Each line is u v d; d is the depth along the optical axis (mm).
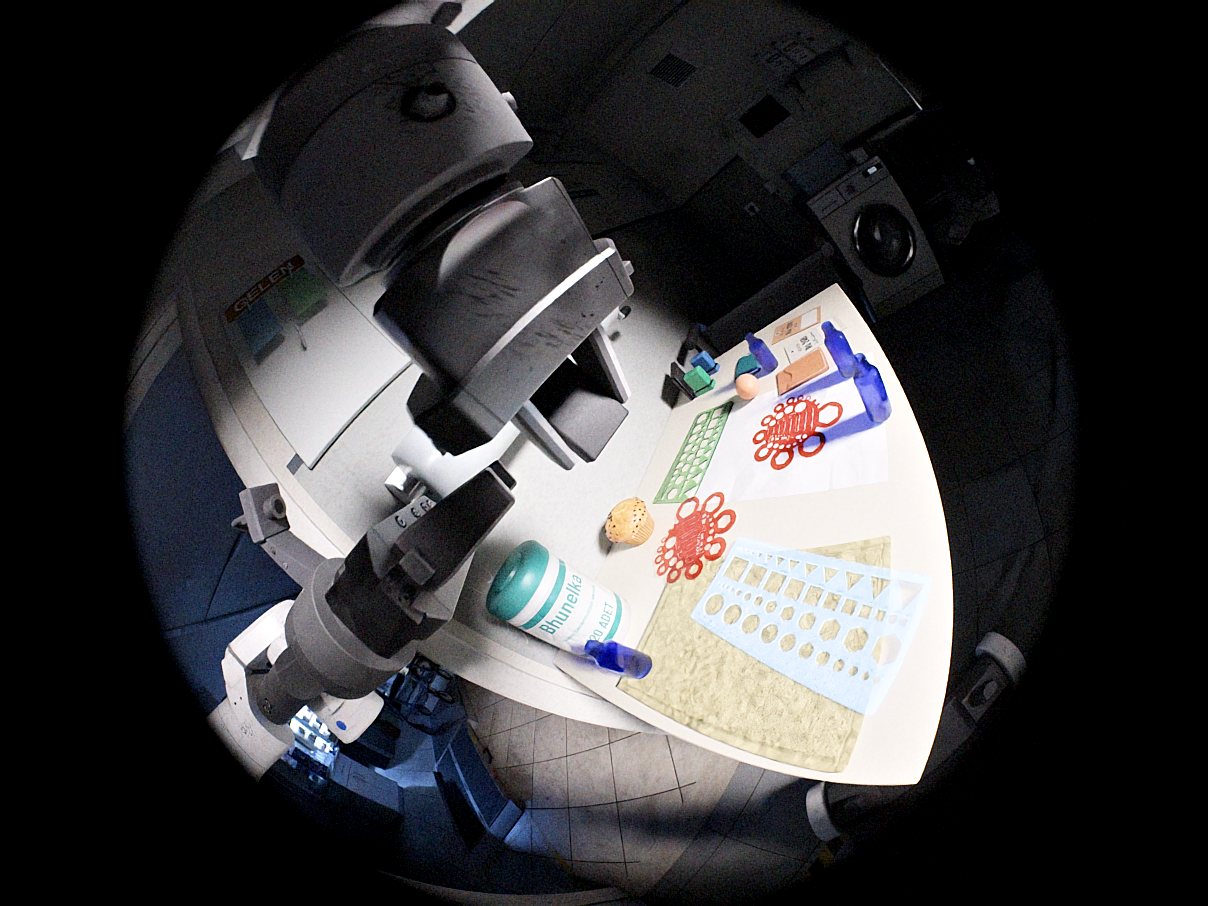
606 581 459
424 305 72
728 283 1463
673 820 391
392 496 358
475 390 92
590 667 329
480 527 123
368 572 86
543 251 90
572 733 1035
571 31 455
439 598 113
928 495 136
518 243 83
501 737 1289
